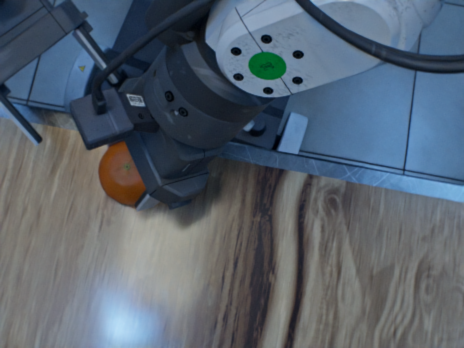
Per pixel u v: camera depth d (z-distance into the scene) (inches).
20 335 21.85
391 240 23.20
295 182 23.53
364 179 23.75
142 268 22.56
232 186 23.39
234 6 13.26
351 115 61.64
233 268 22.70
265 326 22.29
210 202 23.21
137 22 55.66
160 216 23.01
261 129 50.69
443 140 61.50
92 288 22.32
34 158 23.28
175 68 15.62
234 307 22.39
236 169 23.54
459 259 23.16
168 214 23.04
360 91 62.26
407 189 23.74
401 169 60.69
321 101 61.83
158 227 22.92
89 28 20.80
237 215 23.15
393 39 12.23
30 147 23.37
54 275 22.36
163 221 22.97
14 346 21.76
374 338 22.37
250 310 22.40
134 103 16.75
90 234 22.75
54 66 61.40
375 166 60.58
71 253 22.56
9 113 19.95
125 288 22.37
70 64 61.52
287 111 61.44
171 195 19.07
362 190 23.58
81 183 23.15
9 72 19.30
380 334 22.41
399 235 23.26
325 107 61.71
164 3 14.52
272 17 12.27
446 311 22.70
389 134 61.38
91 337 21.94
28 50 19.42
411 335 22.46
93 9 62.94
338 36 11.34
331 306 22.56
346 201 23.46
